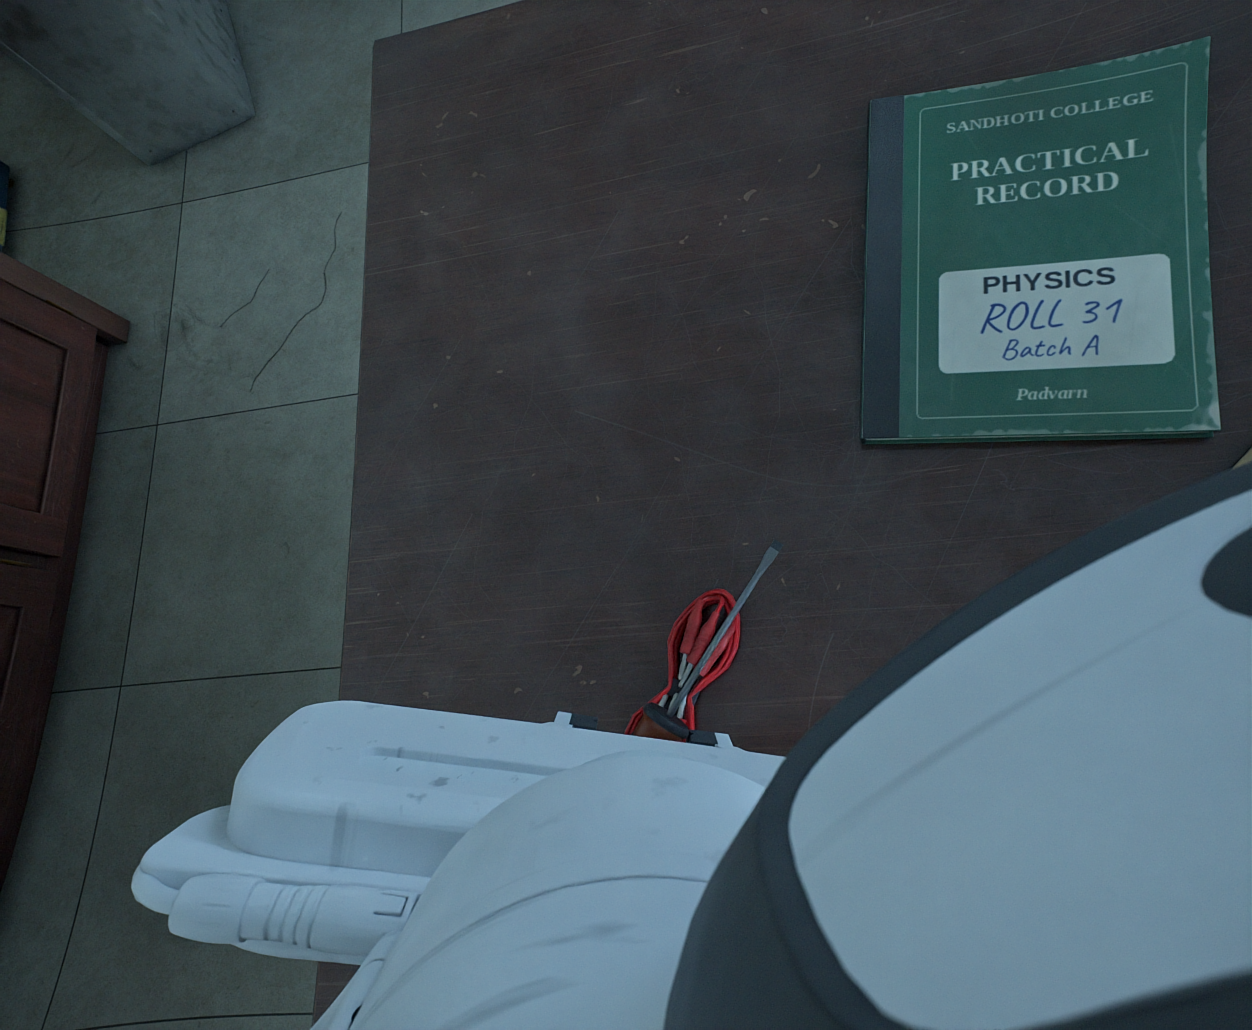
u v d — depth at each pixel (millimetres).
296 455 1827
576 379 663
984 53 639
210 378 1948
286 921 157
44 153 2276
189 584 1813
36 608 1746
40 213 2227
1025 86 609
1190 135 569
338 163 2014
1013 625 66
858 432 589
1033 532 542
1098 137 585
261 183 2064
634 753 186
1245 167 567
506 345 689
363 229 1942
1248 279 548
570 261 693
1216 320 547
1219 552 62
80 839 1717
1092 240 568
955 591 545
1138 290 551
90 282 2126
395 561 664
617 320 666
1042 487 547
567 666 603
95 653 1830
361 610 660
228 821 183
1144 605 58
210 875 163
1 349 1748
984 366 565
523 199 722
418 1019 90
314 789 178
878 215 614
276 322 1939
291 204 2021
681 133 695
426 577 653
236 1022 1534
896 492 571
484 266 715
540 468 651
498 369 685
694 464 617
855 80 663
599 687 592
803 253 637
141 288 2078
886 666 69
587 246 692
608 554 616
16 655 1703
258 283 1984
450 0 2049
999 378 560
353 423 1809
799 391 609
